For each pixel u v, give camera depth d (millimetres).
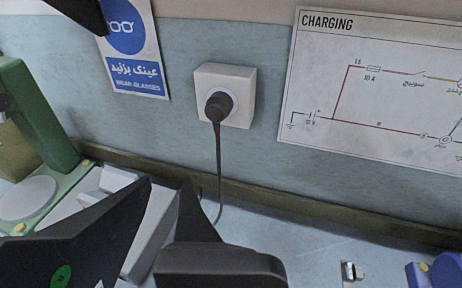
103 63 408
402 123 297
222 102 299
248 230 455
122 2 315
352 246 422
